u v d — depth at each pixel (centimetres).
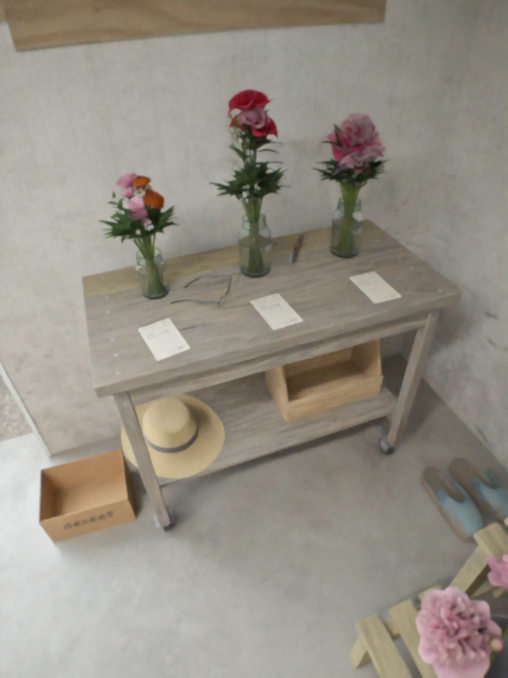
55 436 175.9
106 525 154.8
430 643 67.9
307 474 170.6
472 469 166.0
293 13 112.4
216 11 106.4
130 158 122.3
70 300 142.3
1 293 132.7
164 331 110.3
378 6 118.0
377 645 104.1
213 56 113.6
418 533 150.5
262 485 167.6
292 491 165.2
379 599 134.6
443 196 165.6
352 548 147.6
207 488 167.3
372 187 155.9
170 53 109.8
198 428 151.7
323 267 131.6
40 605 135.6
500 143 135.1
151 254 115.6
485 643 66.9
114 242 135.7
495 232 146.4
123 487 168.3
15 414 198.7
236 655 124.2
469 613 66.6
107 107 112.5
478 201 150.0
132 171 124.7
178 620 131.9
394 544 148.0
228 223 145.3
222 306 117.9
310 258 135.9
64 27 97.9
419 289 121.2
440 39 130.8
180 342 106.9
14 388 154.5
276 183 112.8
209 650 125.4
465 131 147.2
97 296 123.7
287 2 110.3
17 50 98.3
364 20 119.2
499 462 170.9
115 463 168.8
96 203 126.6
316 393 163.9
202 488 167.4
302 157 139.9
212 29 108.6
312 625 129.7
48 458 179.6
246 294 121.9
